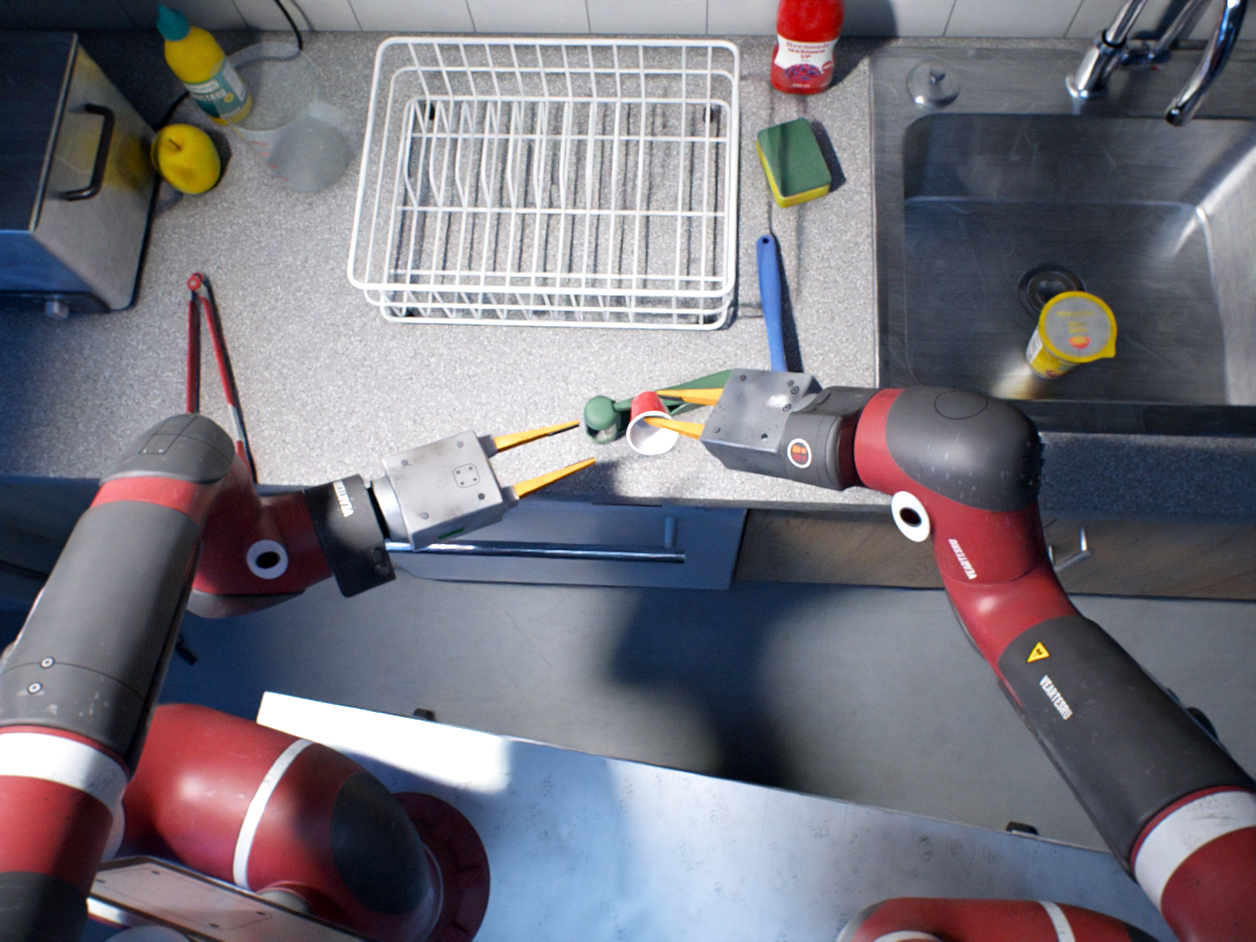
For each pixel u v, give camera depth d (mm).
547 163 1288
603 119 1302
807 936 1181
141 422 1215
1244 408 1162
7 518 1651
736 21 1301
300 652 2047
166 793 875
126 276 1230
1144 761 620
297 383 1221
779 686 1990
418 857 936
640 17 1302
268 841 868
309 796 884
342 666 2035
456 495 937
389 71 1335
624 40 1185
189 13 1333
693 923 1190
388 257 1234
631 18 1305
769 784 1941
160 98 1338
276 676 2035
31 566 1928
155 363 1235
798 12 1163
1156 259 1402
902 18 1283
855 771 1941
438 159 1296
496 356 1219
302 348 1233
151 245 1280
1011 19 1276
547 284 1242
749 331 1215
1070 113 1274
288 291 1254
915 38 1316
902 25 1295
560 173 1175
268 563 961
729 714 1979
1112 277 1397
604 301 1233
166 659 682
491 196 1252
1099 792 637
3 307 1227
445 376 1215
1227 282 1362
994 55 1300
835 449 796
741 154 1280
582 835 1221
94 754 603
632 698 1995
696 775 1234
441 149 1300
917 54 1305
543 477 980
